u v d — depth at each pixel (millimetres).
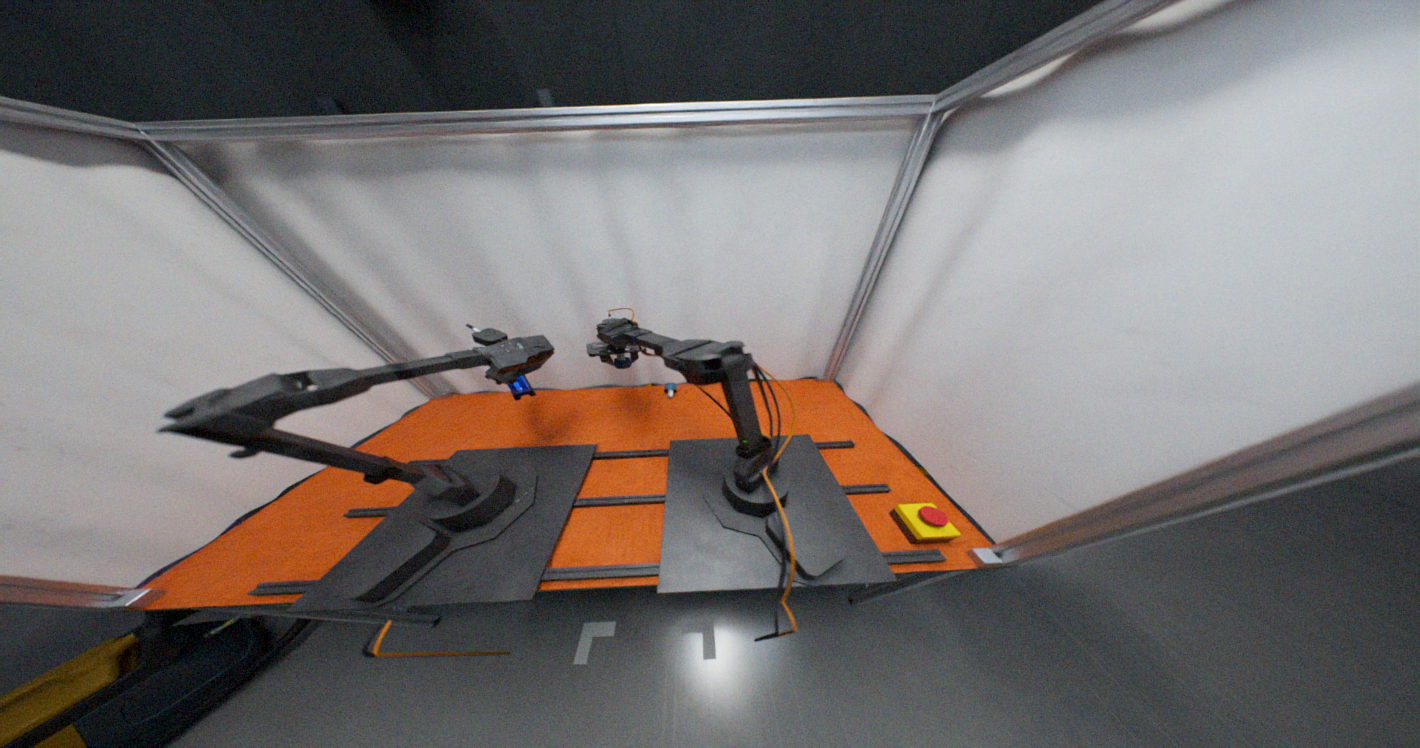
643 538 514
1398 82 192
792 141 557
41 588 387
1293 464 216
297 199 596
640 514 559
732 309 826
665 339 485
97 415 454
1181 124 277
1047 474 408
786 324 868
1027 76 396
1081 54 337
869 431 760
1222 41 254
